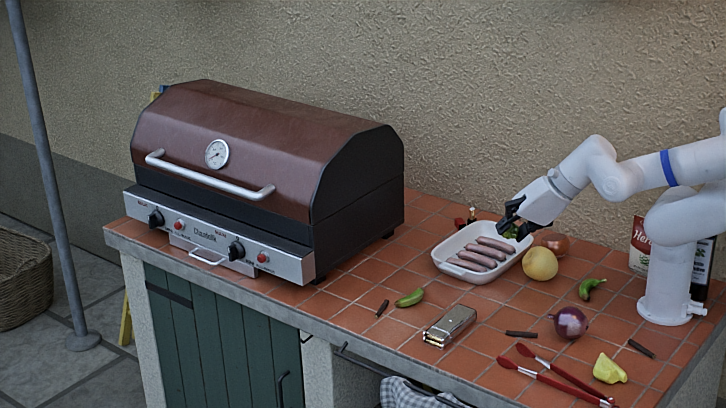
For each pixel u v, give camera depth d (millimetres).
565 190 1950
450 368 1960
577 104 2306
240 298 2313
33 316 3641
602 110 2269
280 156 2218
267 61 2942
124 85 3474
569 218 2451
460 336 2065
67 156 3928
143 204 2489
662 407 1883
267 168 2231
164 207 2434
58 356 3415
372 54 2659
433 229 2524
